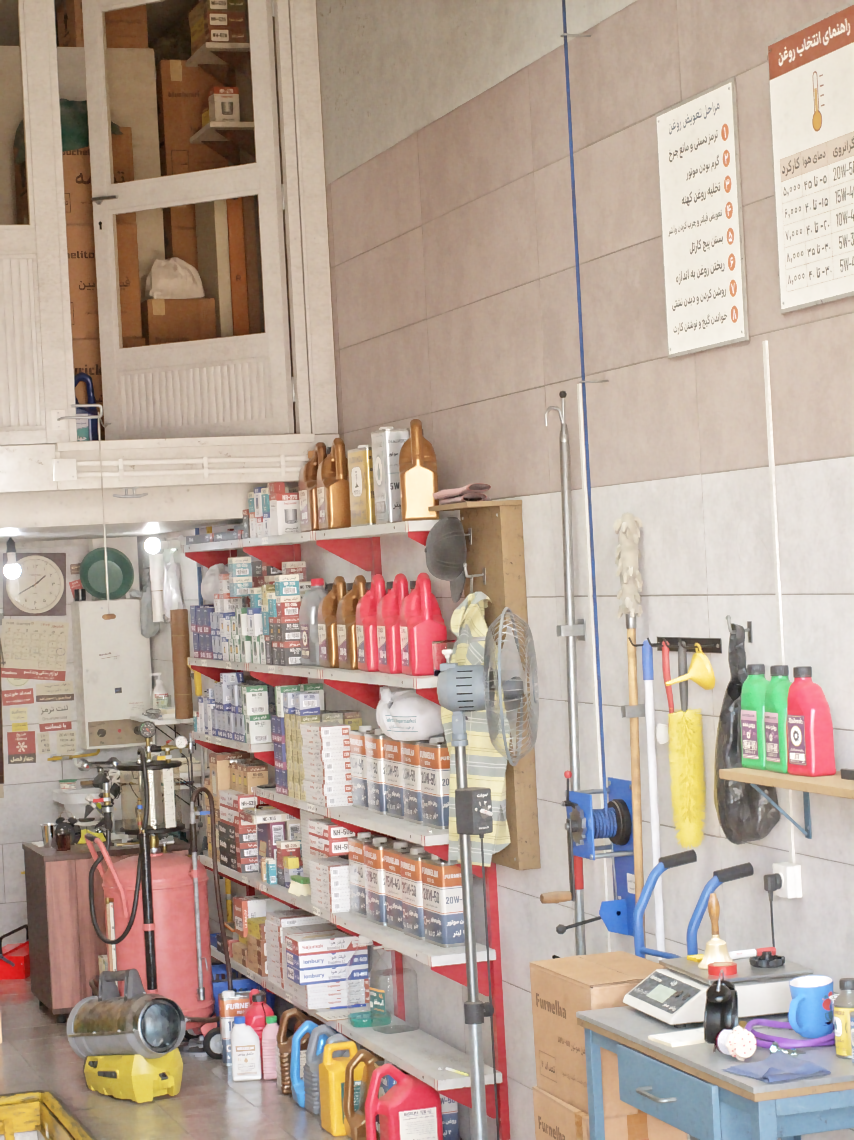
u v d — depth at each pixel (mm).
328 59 8566
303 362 8634
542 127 6663
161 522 9283
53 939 10170
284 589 8680
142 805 9385
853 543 5105
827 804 5276
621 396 6236
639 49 6019
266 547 9212
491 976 7342
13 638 11952
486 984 7332
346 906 8267
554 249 6624
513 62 6847
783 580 5421
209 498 9135
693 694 5909
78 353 9287
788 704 5163
